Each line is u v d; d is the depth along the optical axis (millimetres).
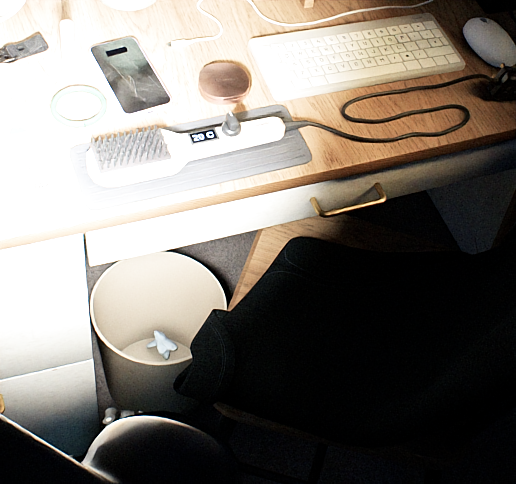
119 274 1710
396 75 1365
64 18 1403
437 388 1181
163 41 1386
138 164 1173
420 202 2214
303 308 1411
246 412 1316
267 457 1738
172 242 1257
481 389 1120
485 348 1132
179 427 689
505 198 1905
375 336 1375
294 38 1400
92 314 1611
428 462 1287
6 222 1134
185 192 1194
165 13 1431
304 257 1461
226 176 1213
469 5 1517
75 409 1492
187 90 1320
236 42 1399
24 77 1309
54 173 1192
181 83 1329
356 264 1457
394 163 1282
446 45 1422
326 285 1435
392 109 1332
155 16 1424
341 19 1459
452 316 1321
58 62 1336
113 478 656
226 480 682
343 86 1341
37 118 1255
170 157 1186
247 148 1250
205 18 1431
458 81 1335
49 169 1193
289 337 1381
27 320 1272
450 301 1349
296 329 1394
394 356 1343
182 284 1764
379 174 1310
